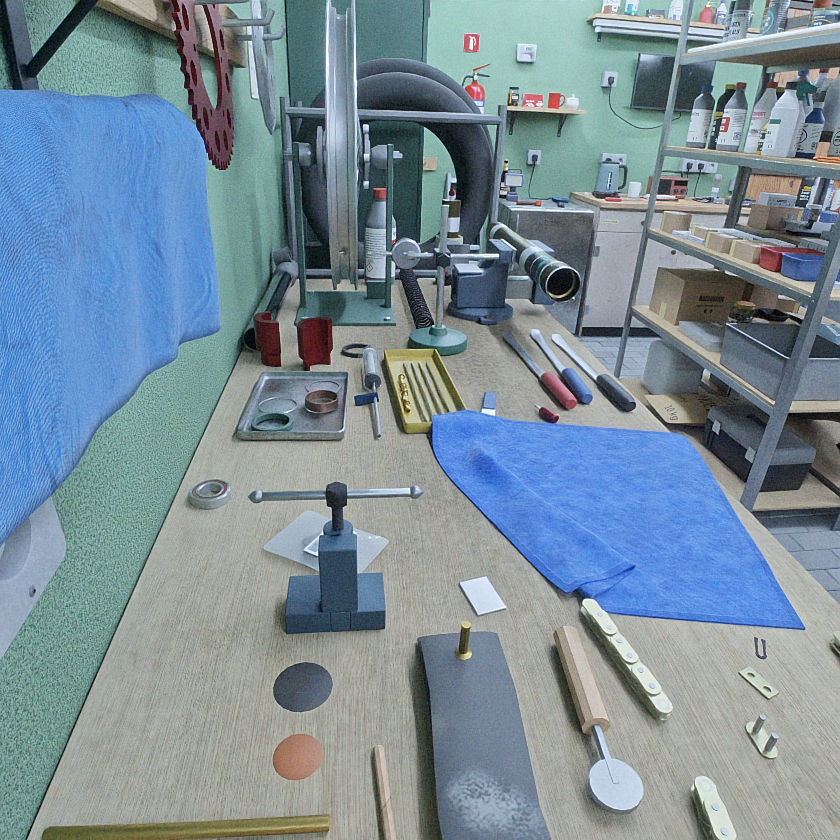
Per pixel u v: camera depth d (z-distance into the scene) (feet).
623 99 12.617
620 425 2.917
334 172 3.249
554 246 12.077
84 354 0.833
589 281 12.567
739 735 1.421
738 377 6.887
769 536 2.148
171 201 1.193
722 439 7.647
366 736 1.399
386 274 4.355
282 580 1.866
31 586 0.955
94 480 1.577
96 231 0.864
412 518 2.182
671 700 1.511
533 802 1.197
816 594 1.876
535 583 1.894
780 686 1.553
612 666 1.606
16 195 0.641
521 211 11.673
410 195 7.358
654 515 2.220
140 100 1.146
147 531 1.978
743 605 1.816
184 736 1.376
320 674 1.547
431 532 2.112
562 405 3.078
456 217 5.409
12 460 0.658
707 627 1.741
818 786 1.303
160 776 1.286
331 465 2.492
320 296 4.710
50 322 0.715
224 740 1.373
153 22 1.837
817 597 1.864
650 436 2.809
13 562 0.946
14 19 1.136
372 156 3.965
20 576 0.927
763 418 7.572
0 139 0.621
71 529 1.439
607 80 12.257
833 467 7.529
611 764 1.303
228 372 3.326
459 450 2.627
